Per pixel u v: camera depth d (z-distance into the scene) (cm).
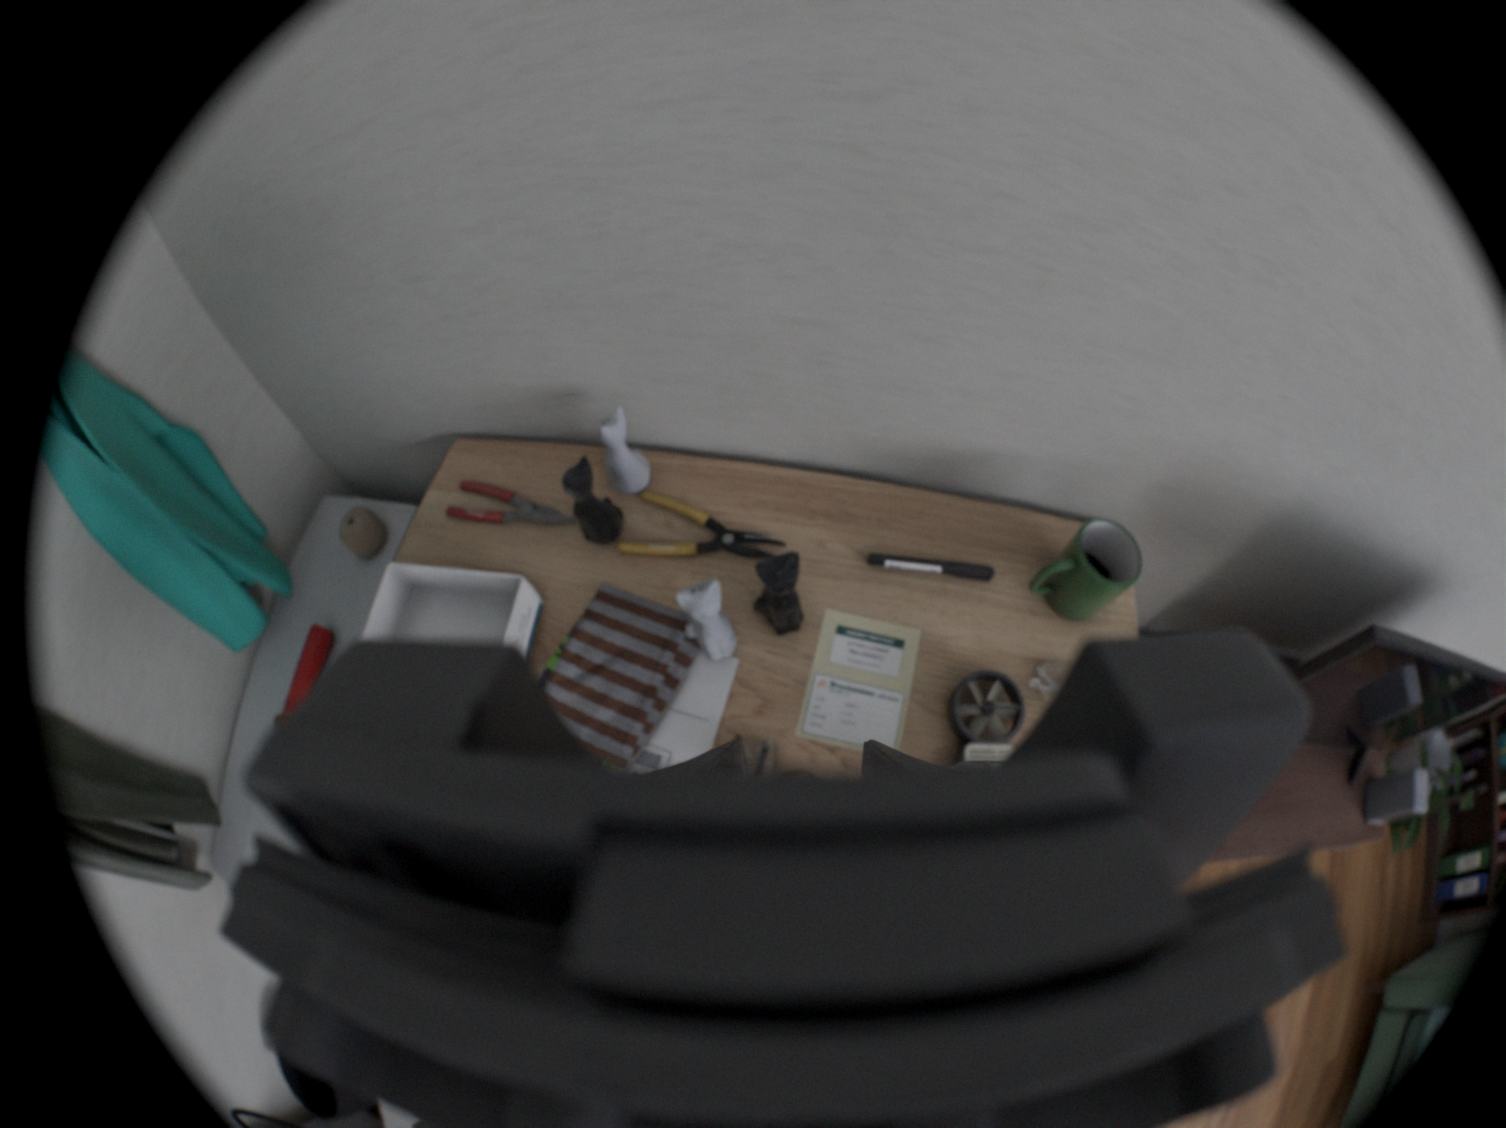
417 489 86.7
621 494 62.8
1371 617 63.7
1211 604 75.0
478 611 56.2
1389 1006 60.9
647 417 62.3
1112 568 54.8
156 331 31.6
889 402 54.2
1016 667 54.7
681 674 53.2
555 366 55.6
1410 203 12.8
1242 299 30.9
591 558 59.3
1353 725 58.0
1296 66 10.8
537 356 54.3
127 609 36.8
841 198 34.4
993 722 50.6
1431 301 18.3
